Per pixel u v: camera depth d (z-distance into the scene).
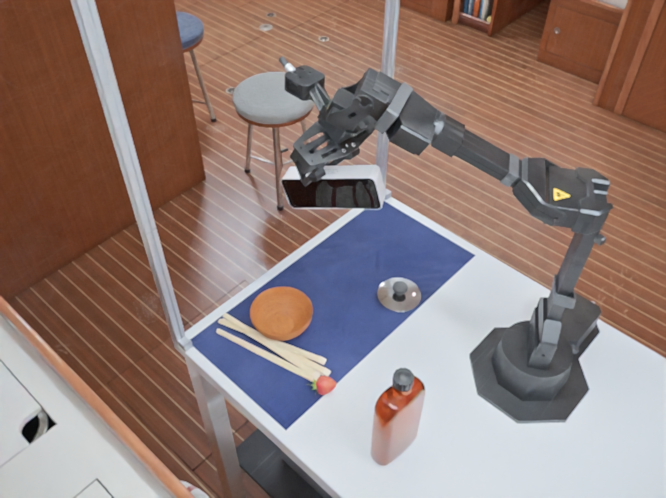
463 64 3.448
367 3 3.953
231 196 2.699
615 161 2.866
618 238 2.527
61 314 2.261
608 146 2.943
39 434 0.976
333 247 1.420
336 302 1.311
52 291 2.335
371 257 1.399
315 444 1.095
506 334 1.155
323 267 1.379
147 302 2.299
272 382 1.179
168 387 2.056
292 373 1.193
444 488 1.042
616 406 1.147
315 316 1.286
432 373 1.194
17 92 1.949
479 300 1.317
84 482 0.912
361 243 1.429
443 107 3.163
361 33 3.688
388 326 1.269
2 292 2.266
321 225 2.577
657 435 1.107
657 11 2.741
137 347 2.163
